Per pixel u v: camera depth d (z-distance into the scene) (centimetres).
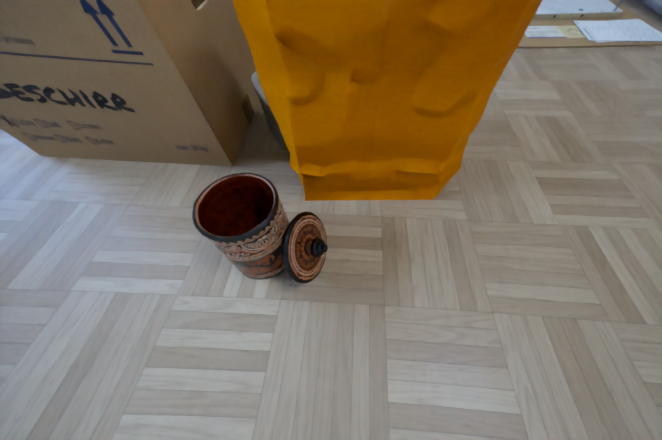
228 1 49.2
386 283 39.0
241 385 31.8
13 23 33.1
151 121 44.1
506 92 68.1
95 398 31.2
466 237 43.6
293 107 31.9
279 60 27.6
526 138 57.9
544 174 51.8
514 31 26.7
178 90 38.8
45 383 32.2
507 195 48.8
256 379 32.1
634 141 57.1
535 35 85.0
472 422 30.0
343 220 45.4
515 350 34.1
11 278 39.4
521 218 45.8
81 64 36.6
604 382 32.4
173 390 31.5
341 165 40.1
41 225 44.6
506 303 37.5
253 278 39.0
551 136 58.2
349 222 45.2
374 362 33.1
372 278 39.4
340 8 23.1
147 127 45.3
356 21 23.9
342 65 27.5
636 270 40.6
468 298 37.8
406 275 39.7
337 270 40.1
